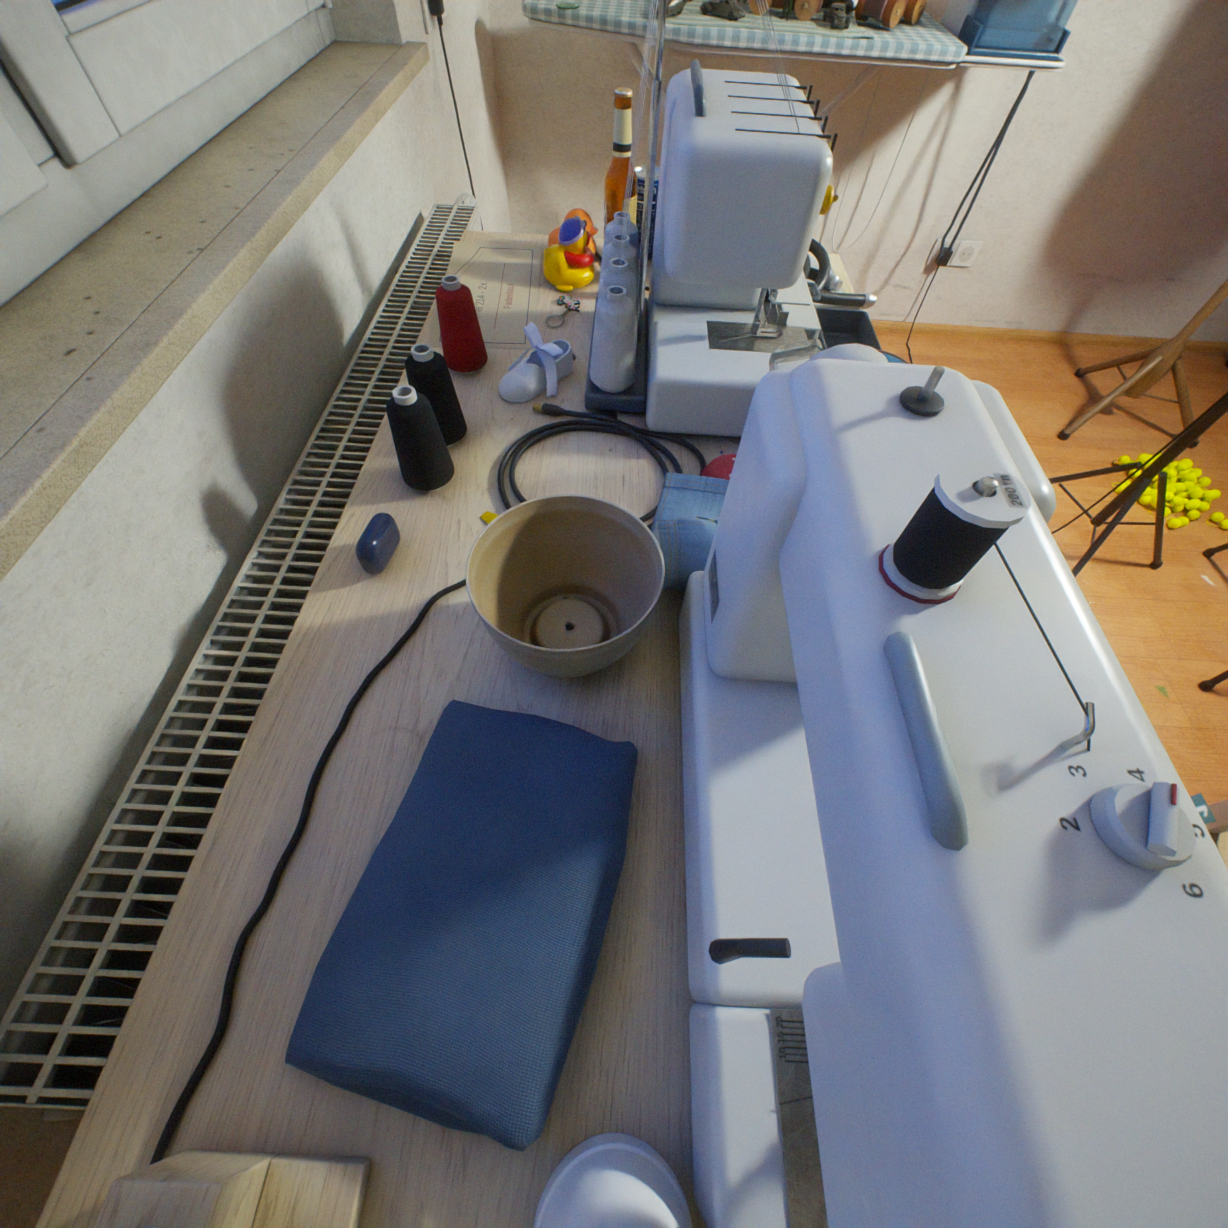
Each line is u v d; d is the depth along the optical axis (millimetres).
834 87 1691
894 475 253
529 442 683
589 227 913
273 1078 350
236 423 642
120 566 501
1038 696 193
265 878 412
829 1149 205
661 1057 364
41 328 488
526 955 351
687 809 420
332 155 740
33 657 430
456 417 655
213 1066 352
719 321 709
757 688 421
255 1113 341
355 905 368
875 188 1897
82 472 419
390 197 1016
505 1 1572
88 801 483
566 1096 351
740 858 354
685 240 564
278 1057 356
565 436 702
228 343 622
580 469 670
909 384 293
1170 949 151
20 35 488
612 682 514
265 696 492
